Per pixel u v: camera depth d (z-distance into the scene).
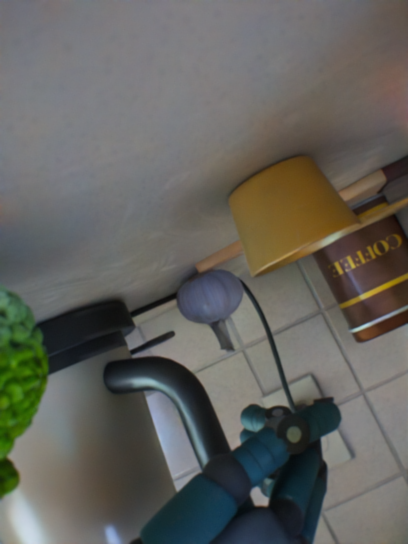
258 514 0.209
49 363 0.336
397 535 0.624
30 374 0.161
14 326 0.162
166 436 0.667
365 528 0.629
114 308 0.381
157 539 0.197
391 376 0.640
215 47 0.115
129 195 0.182
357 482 0.635
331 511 0.636
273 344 0.567
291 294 0.661
